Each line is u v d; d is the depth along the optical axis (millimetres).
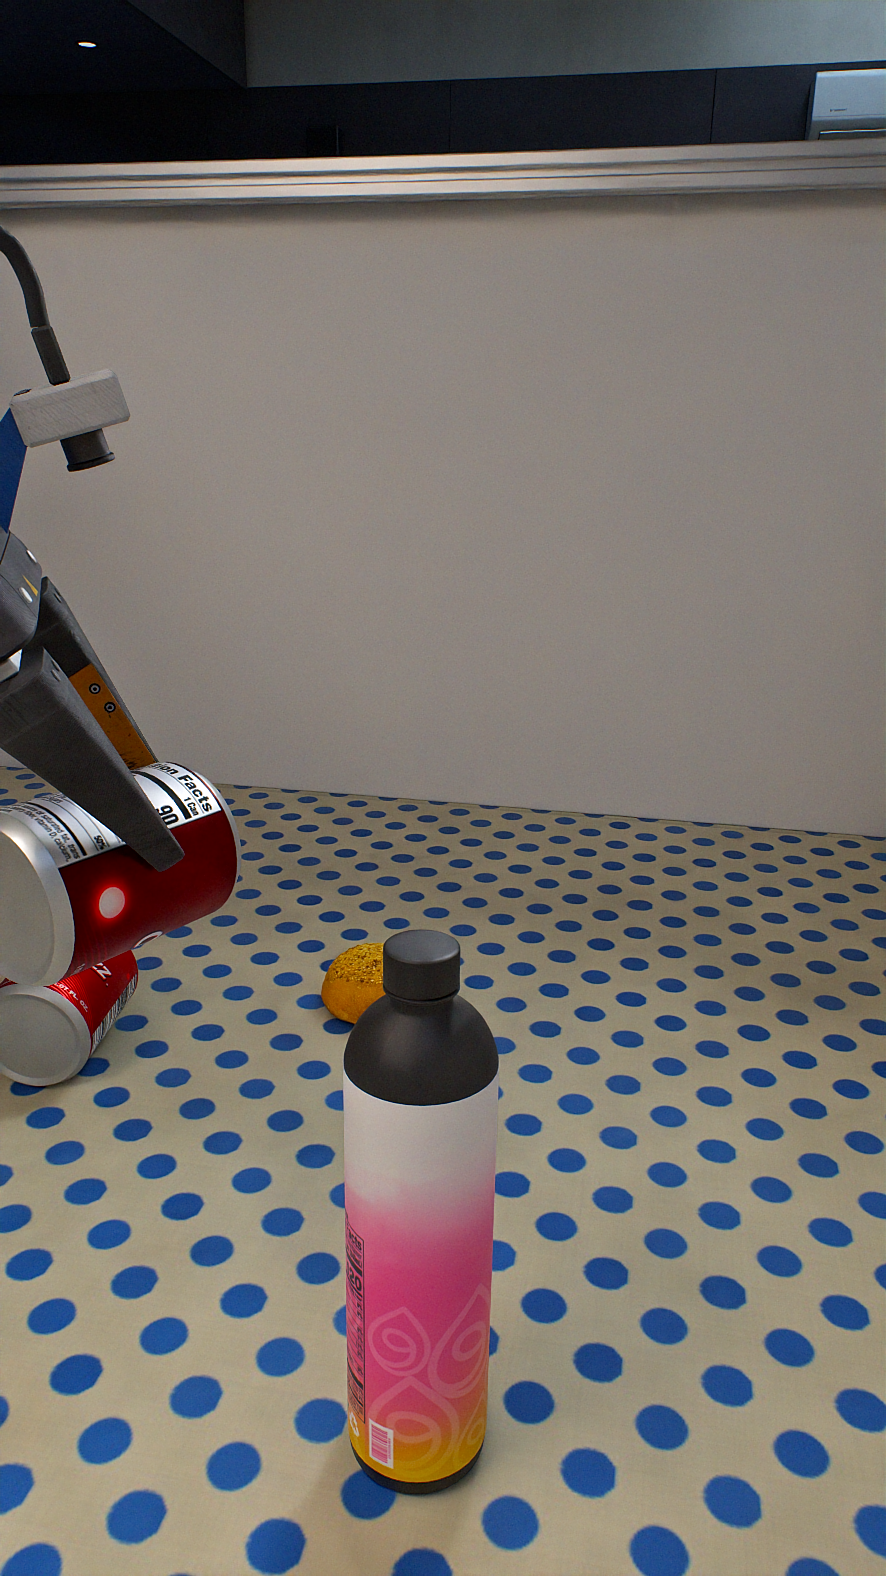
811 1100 654
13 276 1061
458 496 1040
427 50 4949
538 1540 399
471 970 799
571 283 964
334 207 983
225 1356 474
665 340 963
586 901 914
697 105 4826
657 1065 686
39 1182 578
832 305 929
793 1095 658
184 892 434
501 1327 490
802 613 1010
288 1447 433
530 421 1006
